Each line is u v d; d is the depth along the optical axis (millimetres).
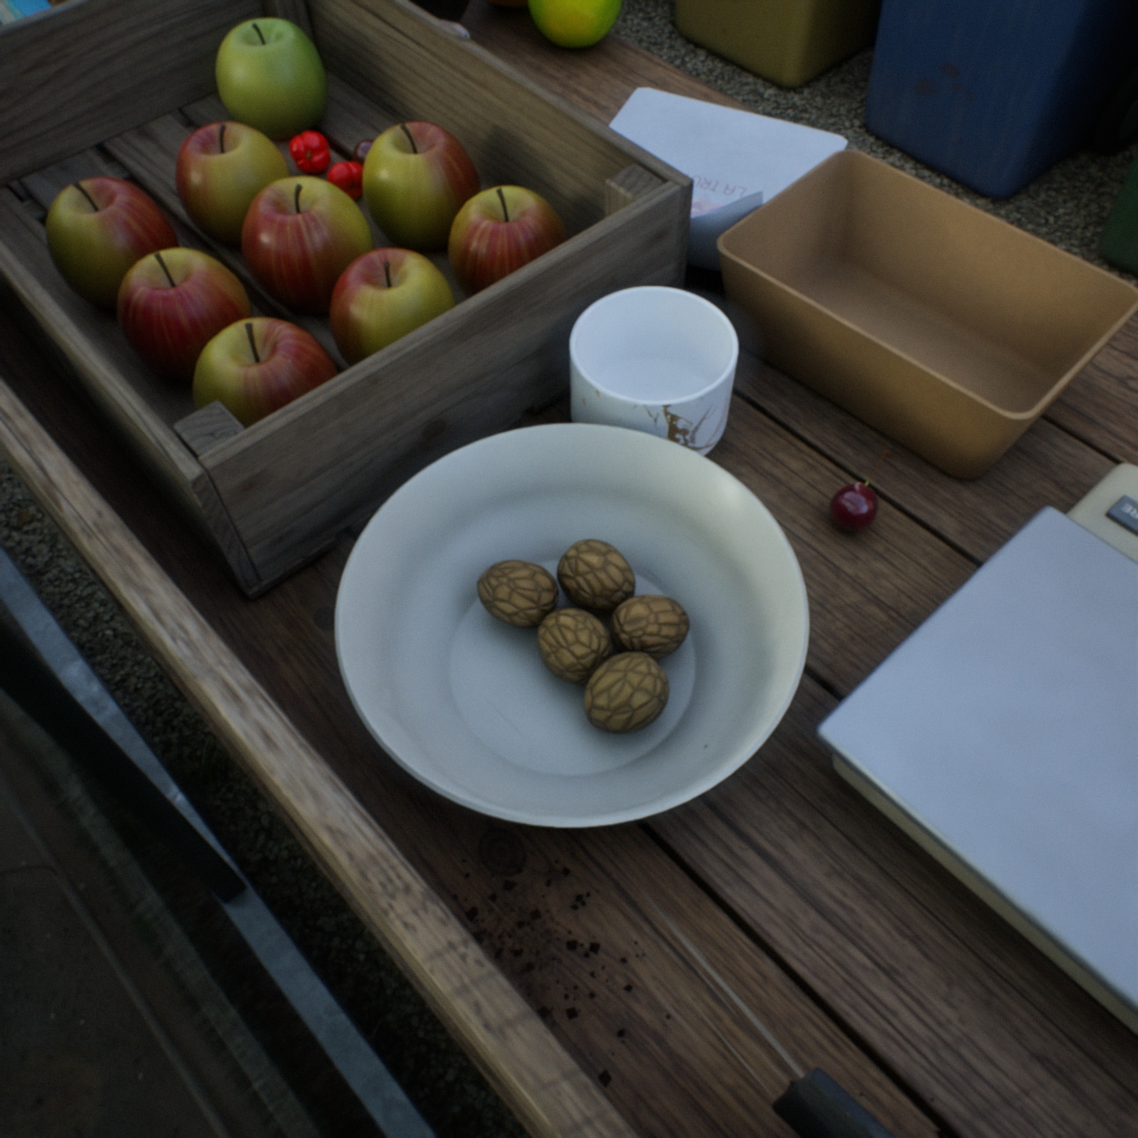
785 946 406
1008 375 576
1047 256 539
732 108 733
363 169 606
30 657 737
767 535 450
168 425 552
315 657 483
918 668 425
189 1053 1077
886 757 403
